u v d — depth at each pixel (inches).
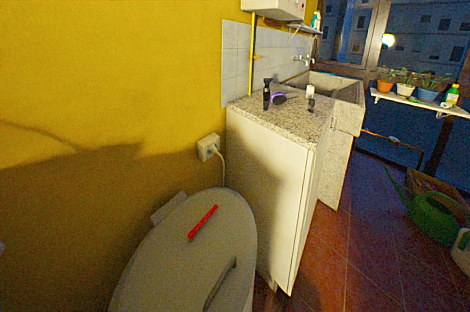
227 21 23.78
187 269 13.37
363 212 39.53
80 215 13.48
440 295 27.05
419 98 46.70
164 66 17.31
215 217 17.39
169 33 17.16
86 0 11.71
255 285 26.42
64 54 11.26
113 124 14.34
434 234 34.88
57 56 11.01
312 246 32.10
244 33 27.72
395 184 42.05
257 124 23.05
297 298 25.45
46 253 12.17
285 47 44.26
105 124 13.86
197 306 11.66
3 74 9.42
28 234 11.26
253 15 27.47
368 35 56.98
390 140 53.65
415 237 35.17
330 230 35.12
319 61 69.14
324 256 30.74
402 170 54.44
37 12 10.04
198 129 22.91
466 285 28.49
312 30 50.06
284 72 46.82
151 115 17.02
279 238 23.41
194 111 21.76
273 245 24.44
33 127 10.66
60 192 12.25
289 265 22.87
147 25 15.29
